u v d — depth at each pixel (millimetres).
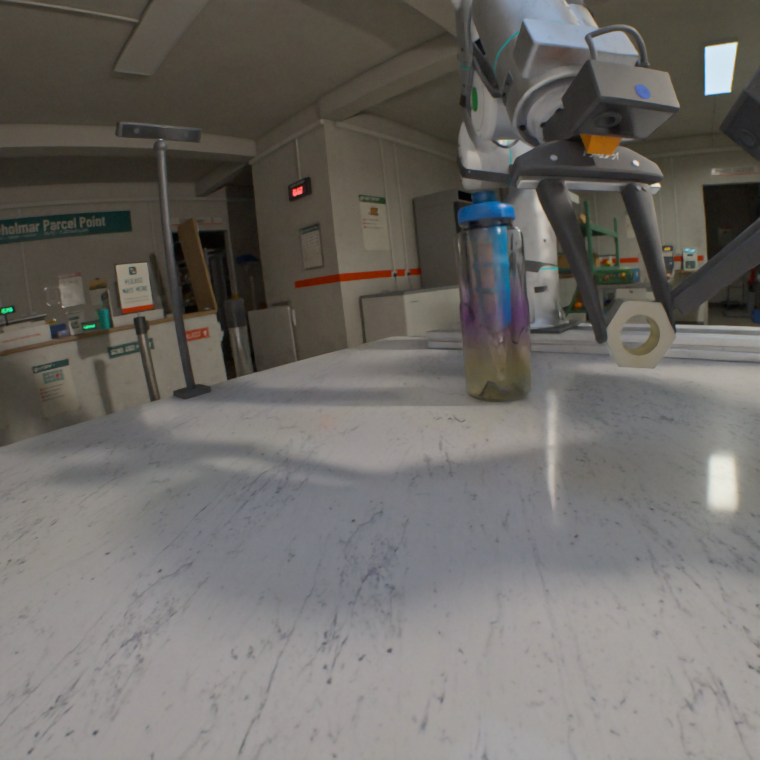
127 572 227
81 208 4255
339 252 3882
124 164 4036
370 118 4039
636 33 221
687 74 2894
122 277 2022
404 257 4640
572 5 385
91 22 1642
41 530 274
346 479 352
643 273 3127
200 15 1912
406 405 549
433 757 113
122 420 612
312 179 3840
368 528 273
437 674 151
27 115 2329
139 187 4818
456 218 4339
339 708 137
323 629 183
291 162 3981
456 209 4309
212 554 250
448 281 4611
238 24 2104
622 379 551
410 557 237
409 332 3782
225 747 117
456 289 4357
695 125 4184
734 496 233
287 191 4123
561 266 3637
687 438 335
